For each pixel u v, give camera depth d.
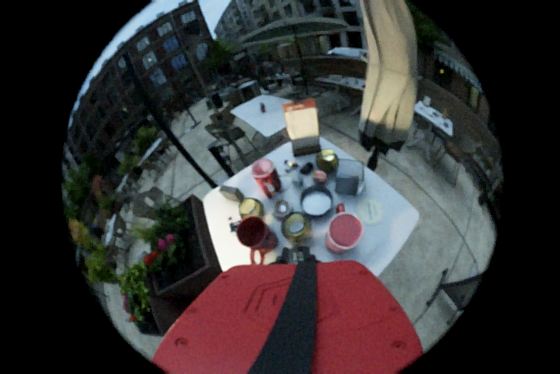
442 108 1.128
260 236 0.381
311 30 2.394
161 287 0.657
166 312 0.526
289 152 0.574
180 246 0.749
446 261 0.562
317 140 0.510
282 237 0.369
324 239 0.337
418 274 0.709
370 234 0.307
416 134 1.793
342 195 0.400
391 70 0.290
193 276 0.691
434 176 1.229
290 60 4.119
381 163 1.651
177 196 2.313
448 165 1.187
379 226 0.311
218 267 0.804
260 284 0.059
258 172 0.407
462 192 0.826
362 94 2.954
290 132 0.487
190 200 1.195
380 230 0.304
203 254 0.784
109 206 2.748
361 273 0.061
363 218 0.338
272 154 0.592
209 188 1.991
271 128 1.395
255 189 0.497
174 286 0.640
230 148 2.762
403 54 0.209
